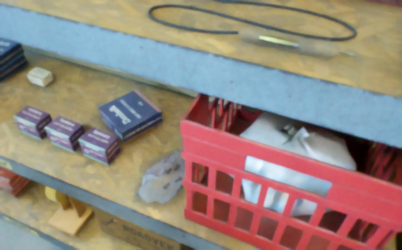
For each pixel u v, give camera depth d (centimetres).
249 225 66.0
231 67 34.9
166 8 42.7
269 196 59.9
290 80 33.0
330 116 33.9
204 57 35.5
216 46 36.2
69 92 97.0
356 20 40.5
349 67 33.4
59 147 81.7
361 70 33.0
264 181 49.4
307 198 48.0
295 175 59.2
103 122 88.1
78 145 80.8
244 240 63.8
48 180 77.1
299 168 44.6
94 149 75.3
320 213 49.2
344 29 38.9
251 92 36.0
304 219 67.0
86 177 75.3
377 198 42.4
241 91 36.5
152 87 98.8
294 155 43.5
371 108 31.4
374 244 48.8
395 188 40.1
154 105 86.9
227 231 64.0
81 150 81.1
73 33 41.3
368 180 41.0
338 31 38.6
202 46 36.2
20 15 43.1
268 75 33.7
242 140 45.5
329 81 31.6
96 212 102.0
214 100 61.8
